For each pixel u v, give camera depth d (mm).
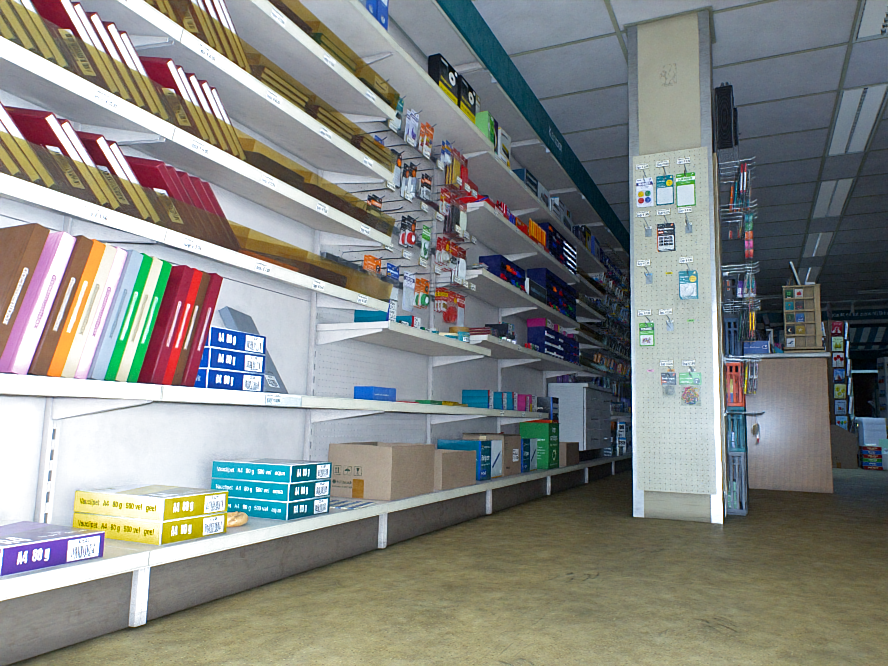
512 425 4739
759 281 10185
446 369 3767
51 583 1262
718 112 3441
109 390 1391
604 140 5259
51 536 1329
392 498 2504
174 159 1900
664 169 3412
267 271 1895
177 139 1615
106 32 1418
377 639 1411
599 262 6120
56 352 1315
